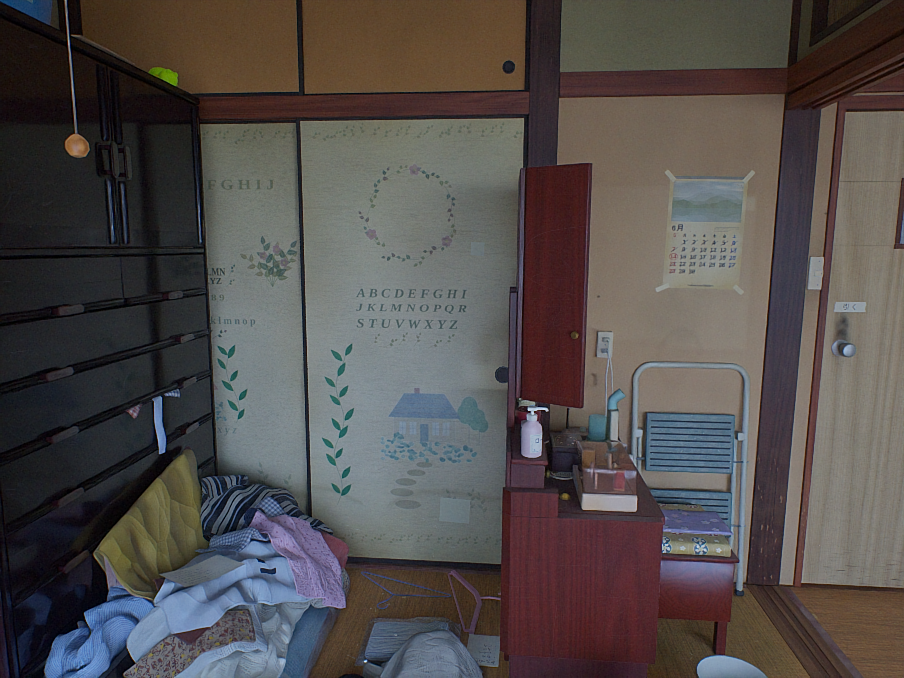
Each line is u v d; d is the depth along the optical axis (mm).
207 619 1578
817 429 2314
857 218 2195
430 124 2287
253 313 2490
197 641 1547
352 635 2080
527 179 1666
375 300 2401
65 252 1559
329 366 2457
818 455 2328
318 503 2546
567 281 1639
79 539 1635
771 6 2117
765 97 2161
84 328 1639
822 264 2216
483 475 2465
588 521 1592
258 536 1911
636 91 2175
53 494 1538
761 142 2183
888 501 2329
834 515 2355
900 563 2359
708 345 2302
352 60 2312
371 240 2369
